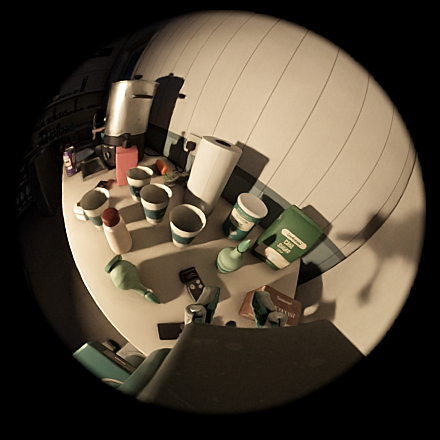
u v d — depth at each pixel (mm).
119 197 333
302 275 486
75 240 178
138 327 142
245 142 386
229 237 388
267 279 332
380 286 81
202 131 443
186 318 56
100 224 222
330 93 148
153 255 268
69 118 495
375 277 117
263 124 326
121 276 159
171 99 425
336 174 269
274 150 350
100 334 327
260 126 334
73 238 177
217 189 344
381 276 95
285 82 208
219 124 397
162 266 259
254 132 354
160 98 446
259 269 349
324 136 241
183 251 308
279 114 283
